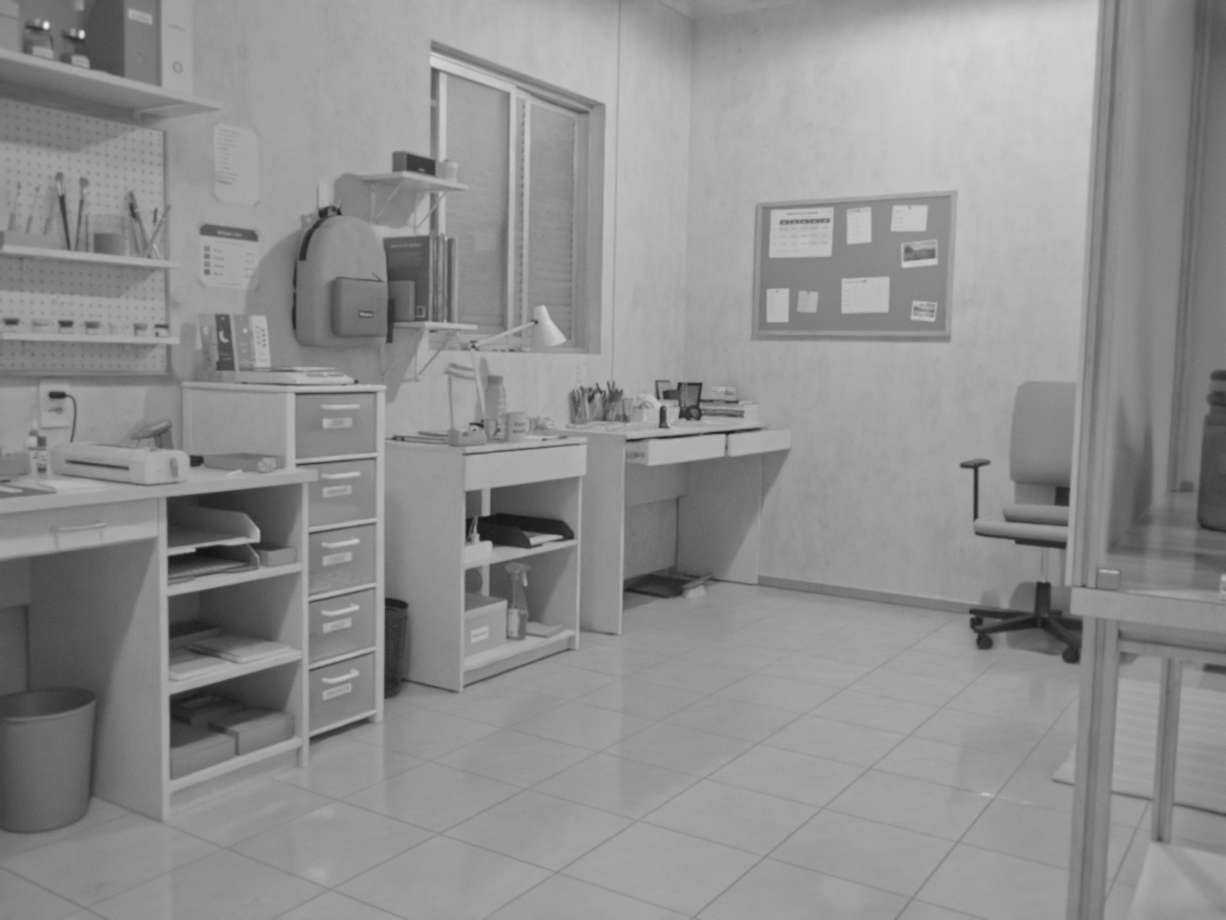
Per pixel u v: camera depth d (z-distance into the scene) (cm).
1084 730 106.2
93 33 267.2
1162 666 190.1
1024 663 392.1
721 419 508.7
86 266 276.1
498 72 416.7
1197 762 294.7
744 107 510.4
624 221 484.3
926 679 369.5
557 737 305.5
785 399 507.9
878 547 488.0
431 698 337.8
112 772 254.7
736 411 504.7
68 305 272.9
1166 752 191.3
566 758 289.6
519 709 329.1
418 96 373.2
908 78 468.7
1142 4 123.0
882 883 223.5
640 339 501.6
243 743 265.0
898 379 478.7
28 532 215.6
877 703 342.2
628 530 503.4
